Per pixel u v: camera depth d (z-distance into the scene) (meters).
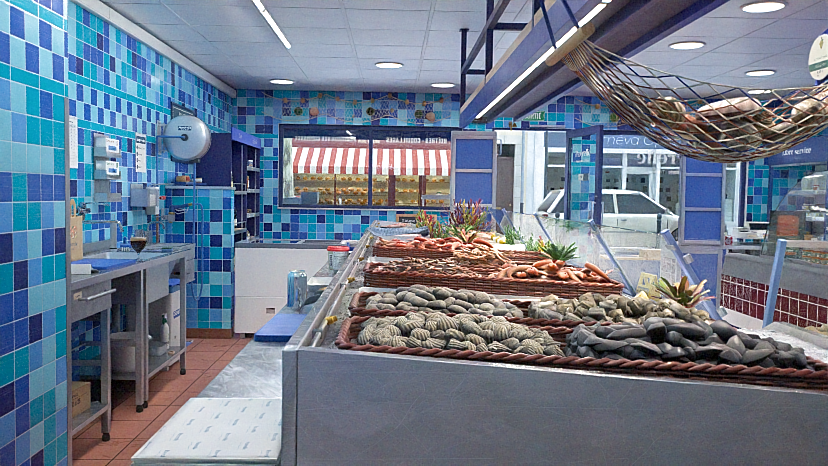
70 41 4.449
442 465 0.927
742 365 0.971
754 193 9.157
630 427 0.930
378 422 0.922
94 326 4.872
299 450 0.921
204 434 1.094
